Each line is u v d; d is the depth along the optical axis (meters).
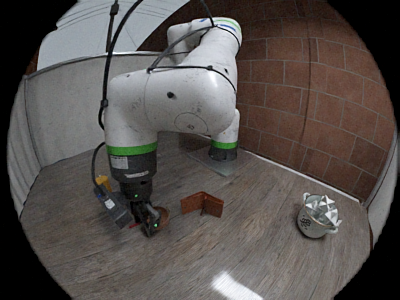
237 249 0.269
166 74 0.144
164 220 0.348
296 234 0.278
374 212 0.169
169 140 0.950
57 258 0.125
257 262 0.229
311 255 0.202
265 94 0.994
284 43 0.683
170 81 0.141
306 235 0.260
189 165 0.642
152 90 0.146
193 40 0.379
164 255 0.251
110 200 0.200
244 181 0.528
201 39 0.263
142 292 0.153
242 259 0.242
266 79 0.936
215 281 0.195
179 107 0.147
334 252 0.175
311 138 0.781
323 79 0.570
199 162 0.658
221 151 0.638
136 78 0.153
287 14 0.514
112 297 0.116
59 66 0.397
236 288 0.175
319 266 0.162
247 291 0.165
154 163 0.241
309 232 0.250
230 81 0.153
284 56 0.738
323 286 0.103
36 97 0.336
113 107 0.166
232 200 0.433
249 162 0.661
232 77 0.165
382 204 0.133
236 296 0.157
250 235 0.304
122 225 0.176
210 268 0.226
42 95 0.376
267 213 0.369
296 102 0.814
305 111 0.780
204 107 0.141
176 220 0.355
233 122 0.580
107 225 0.299
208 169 0.612
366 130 0.412
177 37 0.377
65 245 0.178
